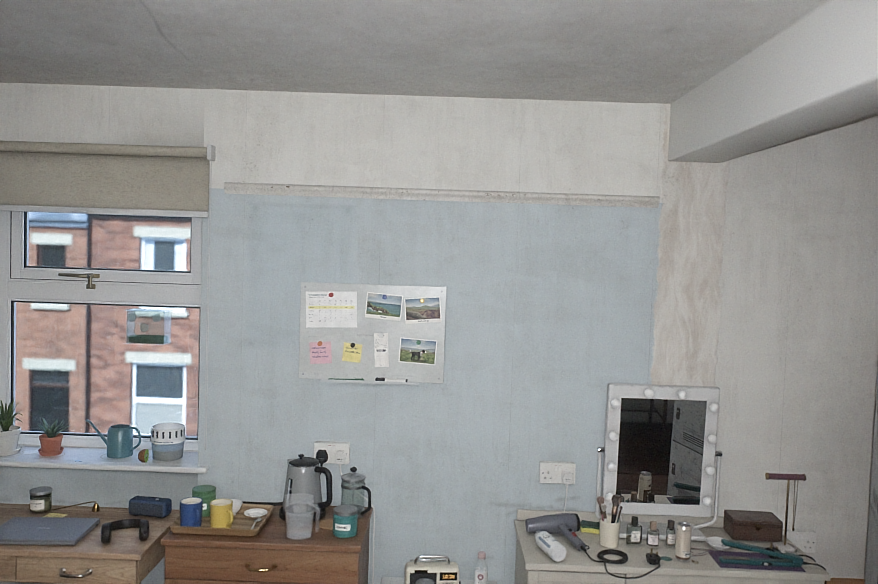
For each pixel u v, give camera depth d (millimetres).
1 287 3295
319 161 3057
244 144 3056
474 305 3080
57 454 3193
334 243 3073
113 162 3046
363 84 2862
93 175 3050
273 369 3100
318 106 3046
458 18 2010
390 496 3122
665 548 2838
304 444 3114
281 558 2696
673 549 2830
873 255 3056
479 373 3093
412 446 3111
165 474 3126
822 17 1812
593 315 3078
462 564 3133
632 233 3060
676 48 2228
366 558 3003
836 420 3090
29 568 2668
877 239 3052
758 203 3050
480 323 3083
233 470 3122
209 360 3101
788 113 1986
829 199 3046
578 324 3080
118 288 3291
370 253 3073
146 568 2757
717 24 1987
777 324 3073
